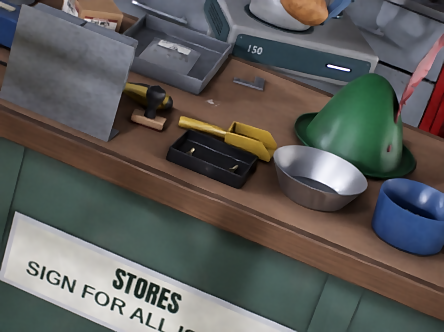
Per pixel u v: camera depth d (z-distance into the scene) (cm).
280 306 202.8
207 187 198.7
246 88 241.8
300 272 199.6
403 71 365.9
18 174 208.4
